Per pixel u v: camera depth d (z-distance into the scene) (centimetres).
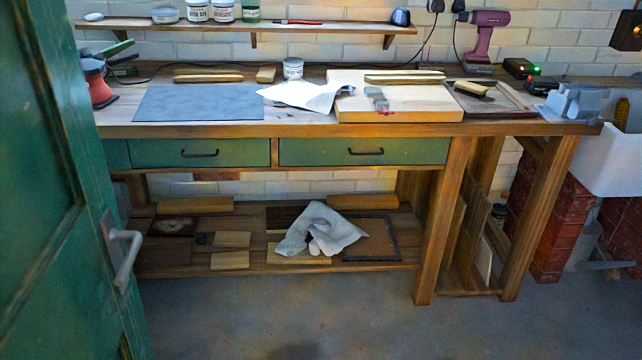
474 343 185.1
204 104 151.4
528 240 183.8
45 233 62.6
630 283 216.8
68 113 66.3
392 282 211.2
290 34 184.8
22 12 55.9
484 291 199.2
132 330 93.9
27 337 56.2
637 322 197.4
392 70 174.7
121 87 161.1
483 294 200.3
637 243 214.9
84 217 71.7
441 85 163.9
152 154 148.1
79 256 70.0
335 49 189.9
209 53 186.2
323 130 144.9
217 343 180.2
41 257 60.6
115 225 84.5
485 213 191.8
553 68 203.3
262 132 143.4
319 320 191.5
